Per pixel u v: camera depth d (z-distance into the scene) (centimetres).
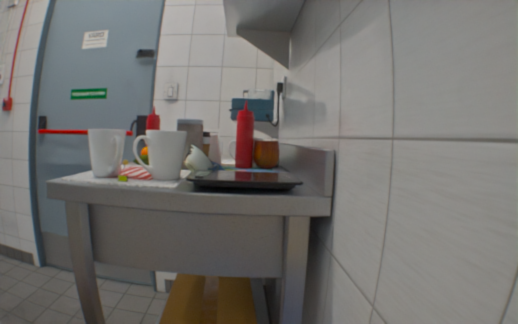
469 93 19.0
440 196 22.7
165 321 74.1
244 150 94.2
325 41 61.9
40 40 162.6
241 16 98.0
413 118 27.8
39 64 166.8
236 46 177.4
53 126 173.1
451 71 21.2
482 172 17.5
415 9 26.0
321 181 55.3
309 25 78.4
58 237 175.9
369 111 39.1
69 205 51.9
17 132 164.3
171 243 59.2
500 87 15.5
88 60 173.8
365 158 40.1
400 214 29.5
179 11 173.0
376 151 36.6
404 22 28.5
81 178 53.9
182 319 76.7
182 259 59.5
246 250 60.6
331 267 51.8
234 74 178.0
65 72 172.3
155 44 178.1
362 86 41.6
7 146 163.6
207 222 59.7
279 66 149.3
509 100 14.7
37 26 162.0
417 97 26.9
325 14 61.6
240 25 107.0
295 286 56.7
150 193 50.6
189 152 75.3
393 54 31.7
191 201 51.3
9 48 159.7
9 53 160.0
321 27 65.3
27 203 167.2
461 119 20.2
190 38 174.6
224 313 83.0
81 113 175.1
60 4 168.5
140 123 175.4
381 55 35.0
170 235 59.1
